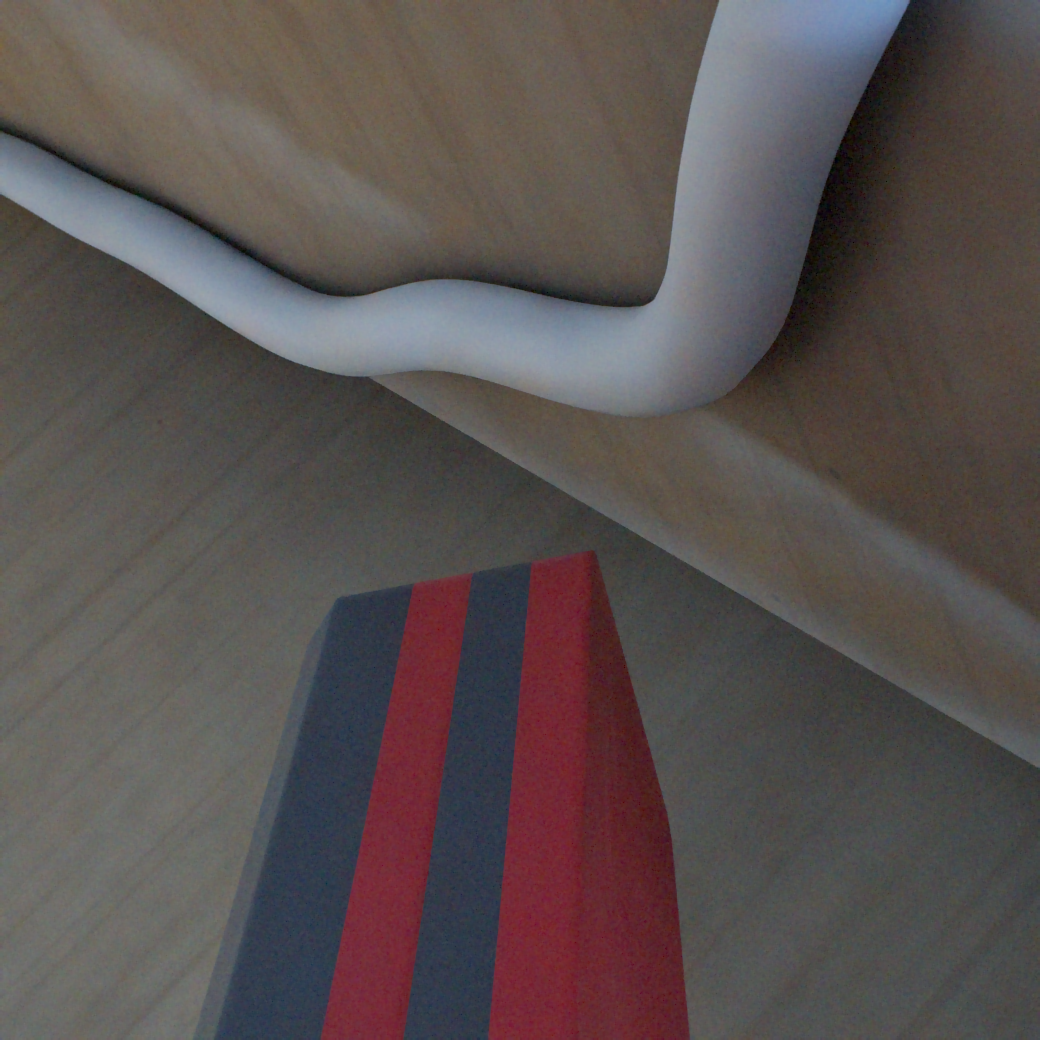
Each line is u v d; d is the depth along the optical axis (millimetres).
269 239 148
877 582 106
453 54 95
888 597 107
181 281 156
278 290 147
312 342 139
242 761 165
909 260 77
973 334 78
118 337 216
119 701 177
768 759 144
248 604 178
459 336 111
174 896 159
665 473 119
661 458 118
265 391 199
